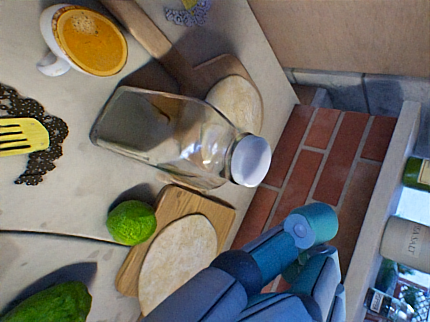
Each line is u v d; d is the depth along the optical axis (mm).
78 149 362
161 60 419
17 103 312
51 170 343
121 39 334
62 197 361
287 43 827
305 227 131
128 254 453
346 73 848
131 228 387
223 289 94
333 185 664
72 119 350
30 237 350
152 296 488
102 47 320
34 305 343
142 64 407
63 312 346
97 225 405
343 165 676
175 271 521
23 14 310
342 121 727
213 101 513
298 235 127
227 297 92
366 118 705
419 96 786
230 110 558
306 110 783
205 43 493
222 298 91
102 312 447
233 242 698
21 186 331
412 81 757
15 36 308
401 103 838
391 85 799
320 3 657
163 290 507
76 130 356
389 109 882
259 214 703
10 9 305
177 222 497
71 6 295
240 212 700
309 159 716
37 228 351
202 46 489
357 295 504
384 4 597
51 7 295
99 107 371
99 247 415
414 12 588
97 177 389
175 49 434
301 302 101
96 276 422
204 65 489
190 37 465
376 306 544
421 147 1043
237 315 92
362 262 523
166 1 417
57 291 357
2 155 311
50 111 333
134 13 373
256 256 112
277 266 116
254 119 631
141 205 408
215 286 94
